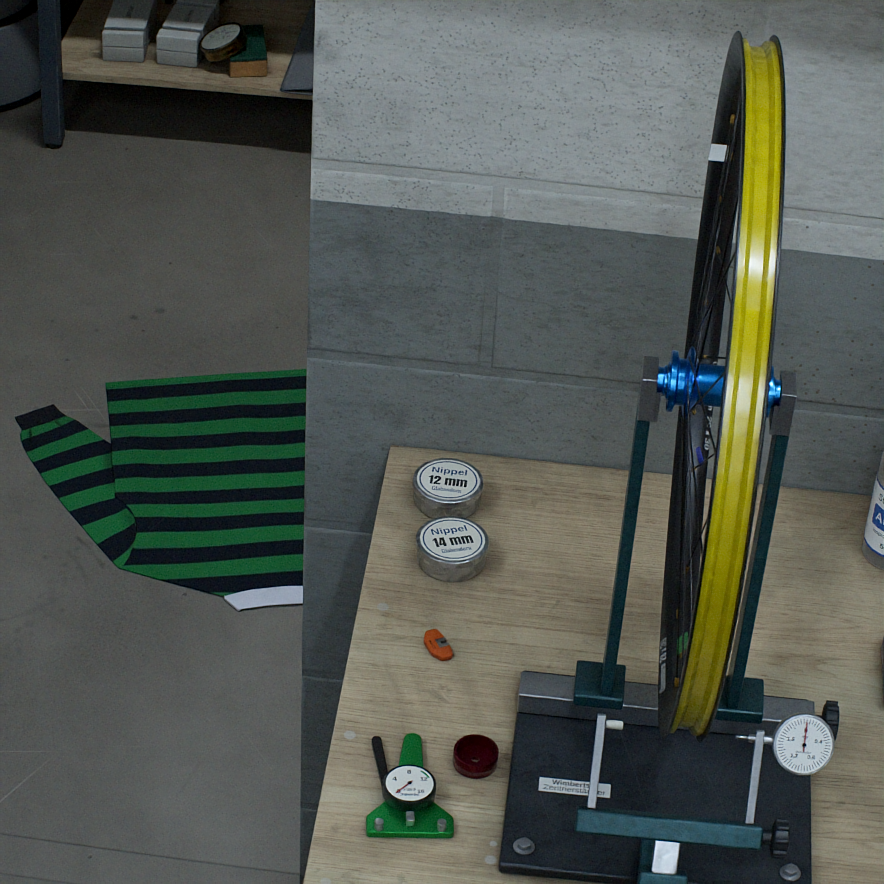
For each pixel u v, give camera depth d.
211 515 3.846
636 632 2.390
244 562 3.757
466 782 2.206
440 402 2.579
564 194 2.394
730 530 1.736
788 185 2.356
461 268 2.464
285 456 3.988
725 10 2.238
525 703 2.257
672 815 2.022
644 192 2.382
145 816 3.309
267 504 3.876
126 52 4.733
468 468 2.544
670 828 2.003
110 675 3.539
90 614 3.647
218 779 3.378
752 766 2.009
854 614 2.428
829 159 2.331
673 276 2.441
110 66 4.730
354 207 2.430
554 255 2.441
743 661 2.187
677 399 2.005
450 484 2.521
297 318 4.328
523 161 2.373
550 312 2.487
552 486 2.575
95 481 3.906
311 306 2.516
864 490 2.592
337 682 2.868
